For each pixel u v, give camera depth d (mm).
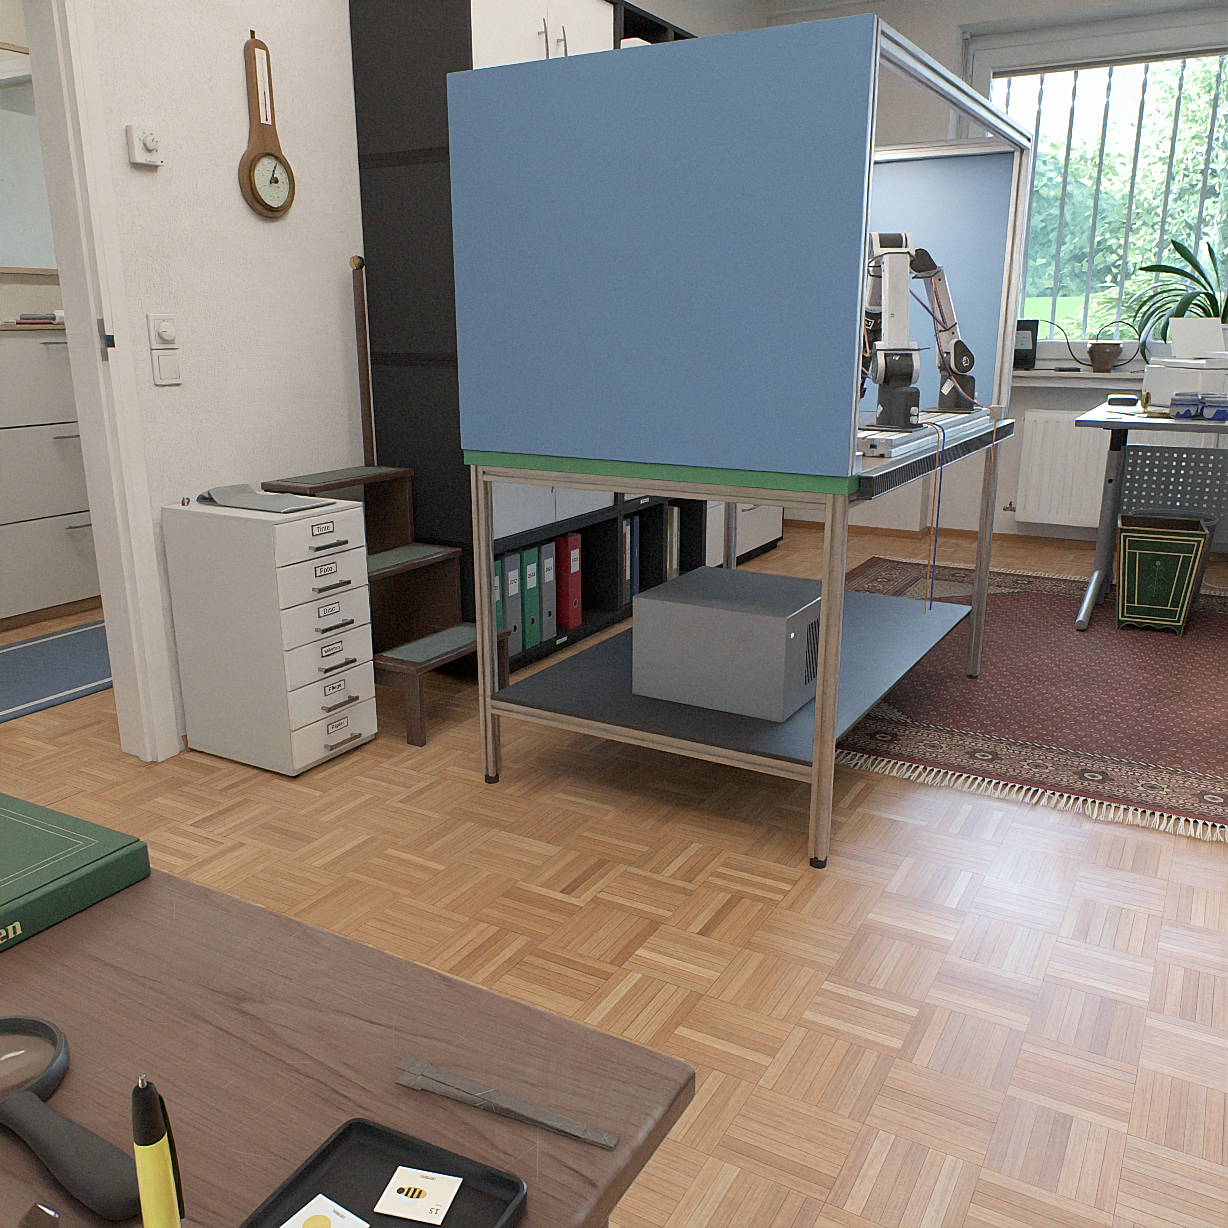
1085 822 2401
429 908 2054
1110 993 1793
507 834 2348
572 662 2774
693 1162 1435
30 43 2351
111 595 2667
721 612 2370
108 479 2549
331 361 3078
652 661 2491
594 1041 588
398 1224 466
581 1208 479
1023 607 4149
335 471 3069
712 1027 1708
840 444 1954
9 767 2703
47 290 4095
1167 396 4001
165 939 686
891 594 4346
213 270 2693
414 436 3189
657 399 2119
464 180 2226
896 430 2334
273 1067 568
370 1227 464
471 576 3206
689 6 4591
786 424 1997
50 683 3308
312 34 2864
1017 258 2993
